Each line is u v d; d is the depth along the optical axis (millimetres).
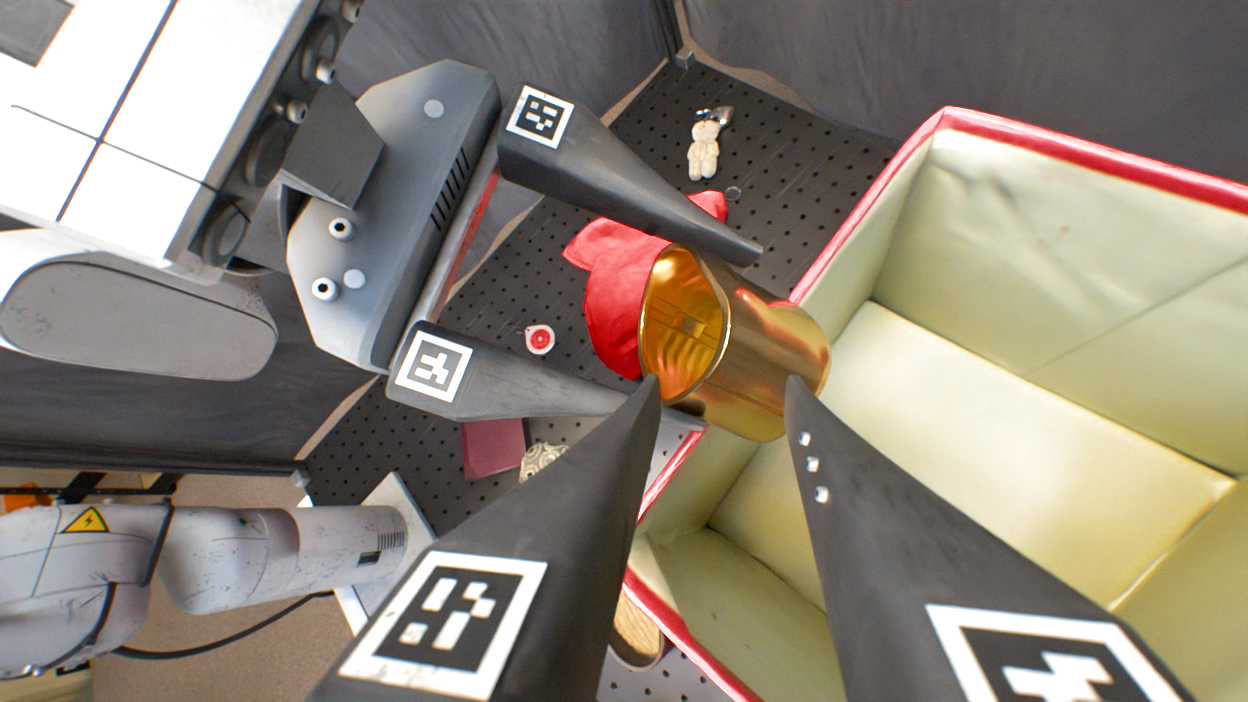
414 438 629
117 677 1906
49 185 69
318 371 618
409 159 134
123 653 398
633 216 165
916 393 388
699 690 433
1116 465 332
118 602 321
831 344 408
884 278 369
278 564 429
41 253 103
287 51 83
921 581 53
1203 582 276
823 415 97
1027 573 53
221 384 551
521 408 140
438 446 612
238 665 1705
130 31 73
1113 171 191
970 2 352
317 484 668
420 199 133
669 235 169
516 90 149
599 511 73
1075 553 336
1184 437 305
